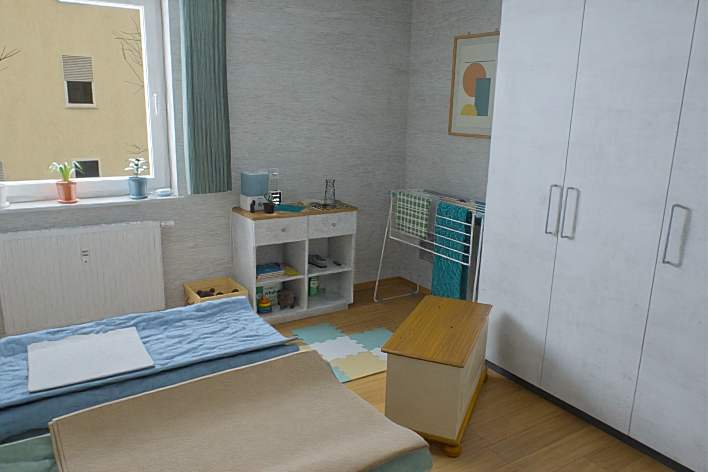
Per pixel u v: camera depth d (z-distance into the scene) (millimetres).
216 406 1688
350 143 4326
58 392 1737
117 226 3434
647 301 2400
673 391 2346
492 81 3744
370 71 4284
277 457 1473
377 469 1450
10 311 3218
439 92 4208
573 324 2732
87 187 3512
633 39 2327
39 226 3283
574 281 2701
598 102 2492
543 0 2676
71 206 3312
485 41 3758
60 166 3263
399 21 4328
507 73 2909
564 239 2723
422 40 4306
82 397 1772
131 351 2089
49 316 3334
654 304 2375
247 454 1483
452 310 2999
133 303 3593
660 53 2241
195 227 3798
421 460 1518
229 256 3975
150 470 1411
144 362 1999
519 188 2924
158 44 3577
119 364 1983
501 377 3238
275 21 3791
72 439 1497
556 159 2712
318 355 1963
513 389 3105
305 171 4165
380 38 4269
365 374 3210
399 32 4350
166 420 1609
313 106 4085
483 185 3929
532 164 2837
